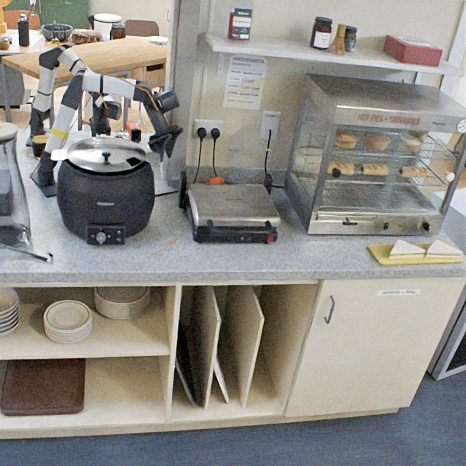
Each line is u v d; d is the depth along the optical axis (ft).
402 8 6.571
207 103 6.826
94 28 19.936
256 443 7.501
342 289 6.317
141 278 5.618
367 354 7.053
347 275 6.121
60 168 5.721
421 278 6.465
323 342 6.761
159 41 15.137
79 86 6.016
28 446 6.962
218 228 6.066
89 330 6.497
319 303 6.373
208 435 7.515
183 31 6.091
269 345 8.160
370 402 7.661
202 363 7.546
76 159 5.533
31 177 6.856
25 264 5.416
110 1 21.140
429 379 8.959
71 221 5.739
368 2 6.459
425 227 6.750
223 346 8.483
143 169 5.712
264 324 8.434
